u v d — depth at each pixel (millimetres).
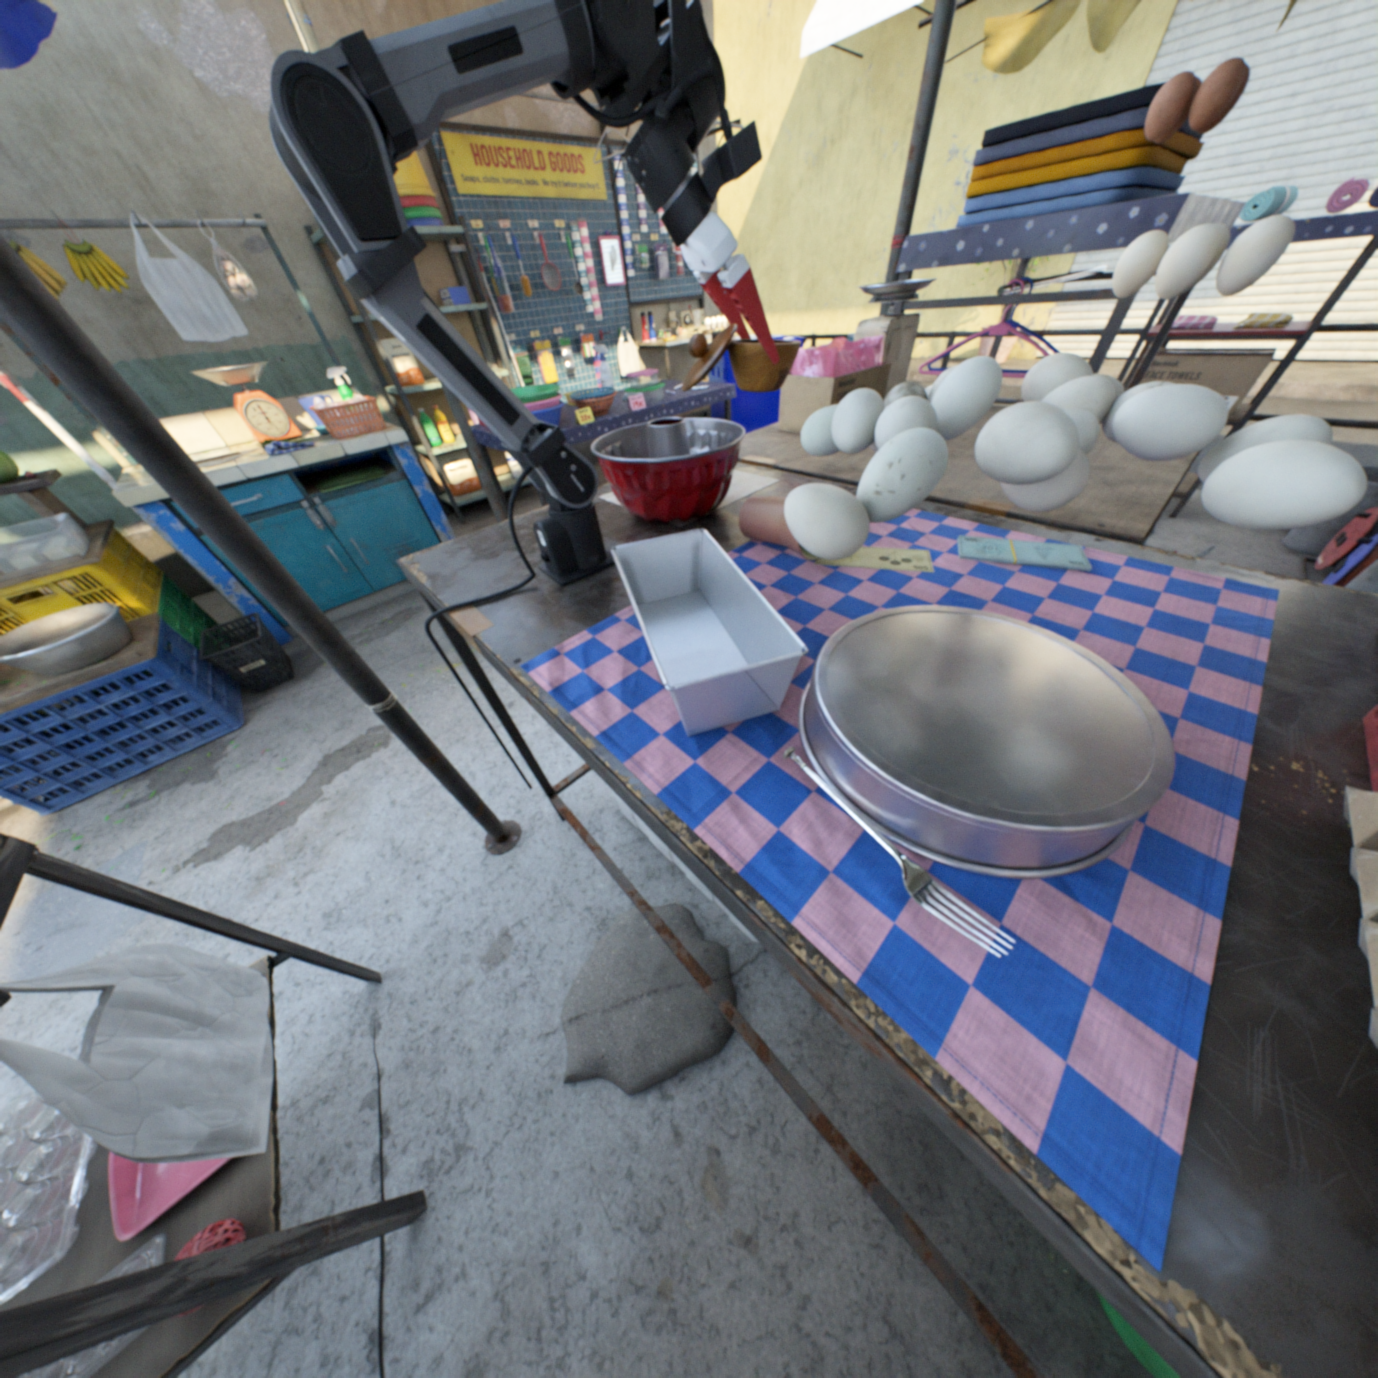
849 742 279
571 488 511
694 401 2332
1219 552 2103
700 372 540
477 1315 673
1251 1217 164
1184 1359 150
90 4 1701
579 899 1129
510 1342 653
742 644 431
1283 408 3680
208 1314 517
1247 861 256
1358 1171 170
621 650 459
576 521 549
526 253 2969
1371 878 217
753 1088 837
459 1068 896
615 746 361
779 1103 819
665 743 359
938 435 256
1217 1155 175
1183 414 275
